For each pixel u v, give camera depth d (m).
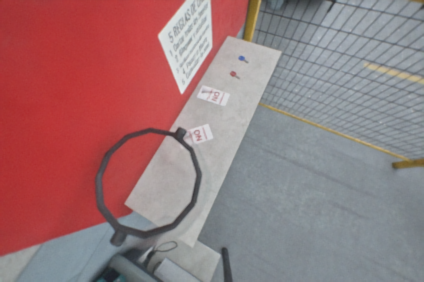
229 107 0.526
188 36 0.385
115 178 0.357
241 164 1.479
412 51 1.796
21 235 0.217
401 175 1.359
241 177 1.439
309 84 1.733
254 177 1.431
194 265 1.051
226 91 0.549
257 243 1.256
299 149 1.493
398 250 1.183
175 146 0.491
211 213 1.352
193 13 0.364
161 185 0.452
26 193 0.201
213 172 0.456
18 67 0.148
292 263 1.197
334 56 1.842
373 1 2.116
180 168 0.466
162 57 0.330
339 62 1.809
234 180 1.433
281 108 1.654
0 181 0.172
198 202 0.430
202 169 0.461
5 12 0.129
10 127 0.161
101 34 0.203
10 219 0.196
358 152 1.449
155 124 0.417
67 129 0.214
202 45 0.472
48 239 0.261
